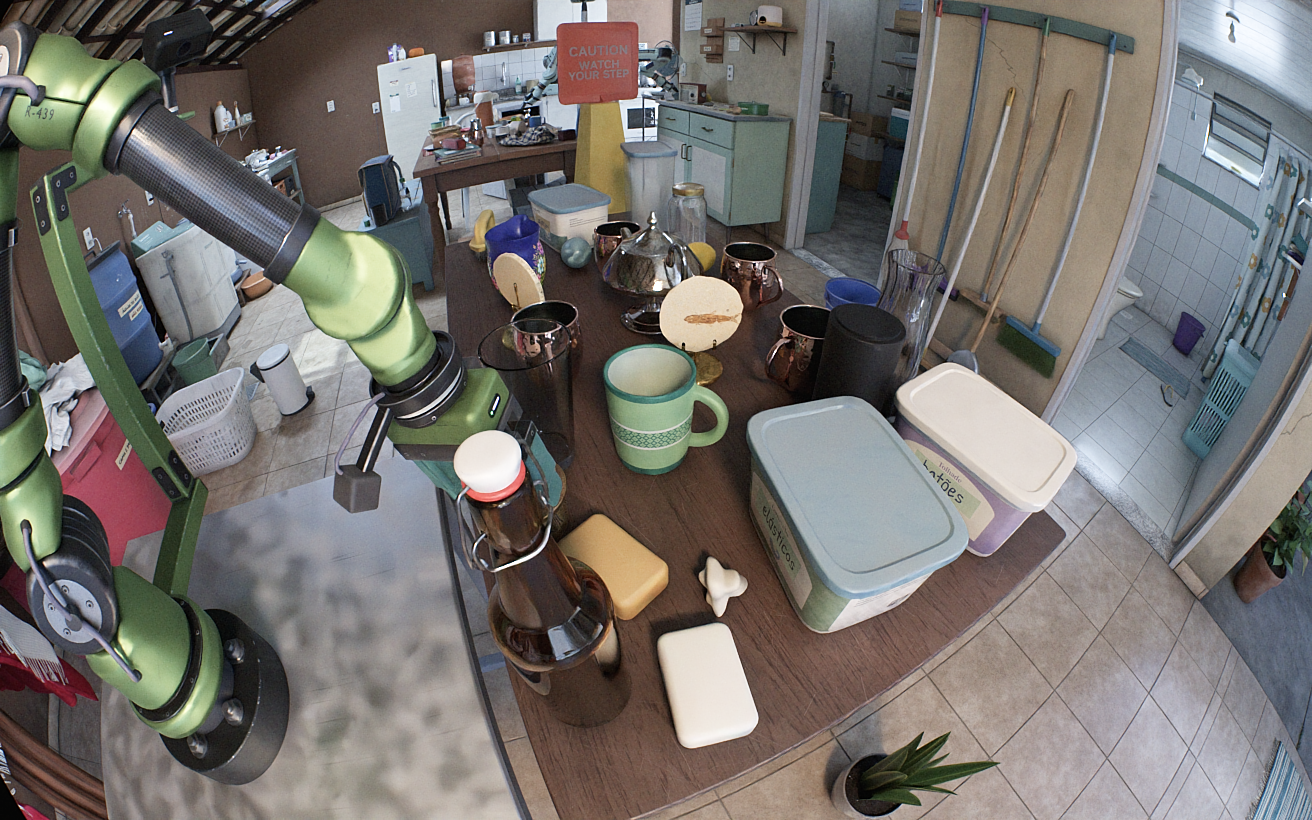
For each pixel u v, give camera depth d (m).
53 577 0.081
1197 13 0.936
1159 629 0.953
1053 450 0.396
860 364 0.455
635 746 0.295
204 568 0.347
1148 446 1.633
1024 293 1.617
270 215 0.173
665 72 3.290
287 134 3.587
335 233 0.209
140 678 0.132
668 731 0.305
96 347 0.193
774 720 0.312
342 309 0.221
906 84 3.767
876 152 4.322
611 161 1.339
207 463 1.348
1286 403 0.666
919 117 1.790
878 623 0.374
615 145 1.318
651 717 0.314
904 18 3.177
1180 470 1.496
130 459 0.763
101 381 0.208
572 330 0.568
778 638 0.368
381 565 0.399
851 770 0.750
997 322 1.732
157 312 1.758
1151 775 0.593
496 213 3.652
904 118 3.712
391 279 0.229
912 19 3.112
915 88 1.736
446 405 0.291
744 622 0.380
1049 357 1.532
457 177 2.027
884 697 0.972
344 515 0.440
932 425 0.421
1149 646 0.919
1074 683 0.903
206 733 0.185
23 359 0.356
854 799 0.697
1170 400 1.908
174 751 0.155
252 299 2.633
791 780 0.829
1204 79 1.554
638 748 0.294
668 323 0.588
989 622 1.104
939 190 1.850
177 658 0.175
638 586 0.372
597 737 0.299
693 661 0.323
